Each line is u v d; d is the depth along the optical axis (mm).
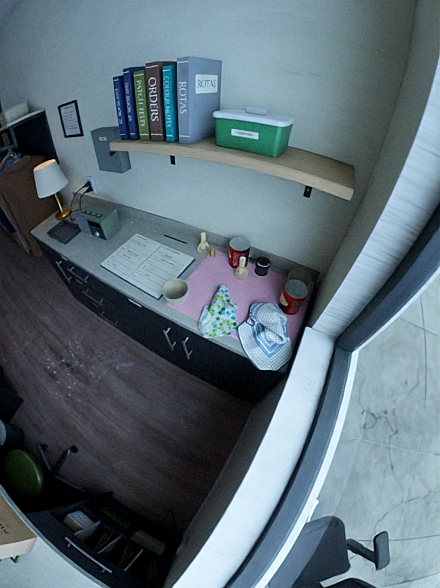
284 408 549
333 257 835
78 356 1491
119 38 445
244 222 918
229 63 469
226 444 1212
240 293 886
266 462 451
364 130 469
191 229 1070
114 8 322
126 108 546
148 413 1299
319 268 906
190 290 881
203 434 1246
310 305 1012
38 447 882
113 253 982
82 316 1731
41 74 614
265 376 823
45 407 1164
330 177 458
